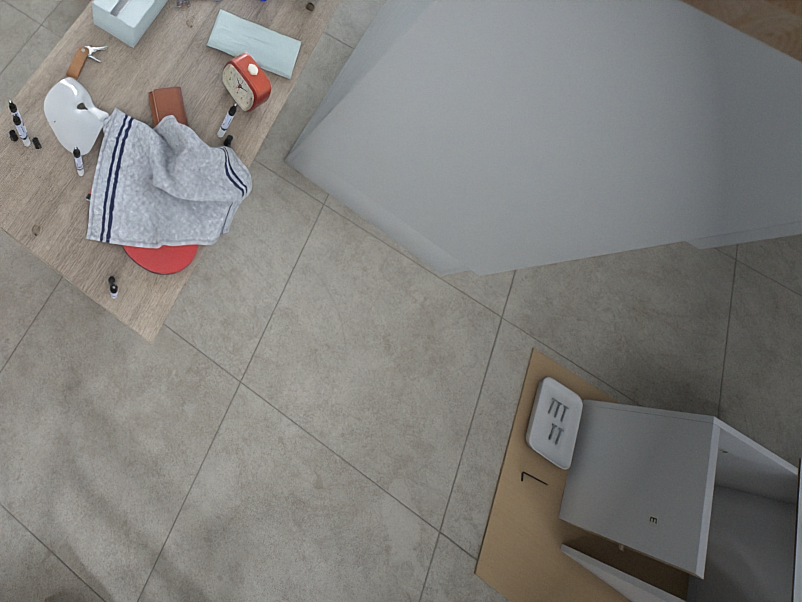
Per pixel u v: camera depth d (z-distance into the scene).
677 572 1.068
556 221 0.911
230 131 0.969
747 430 1.182
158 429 1.160
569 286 1.308
